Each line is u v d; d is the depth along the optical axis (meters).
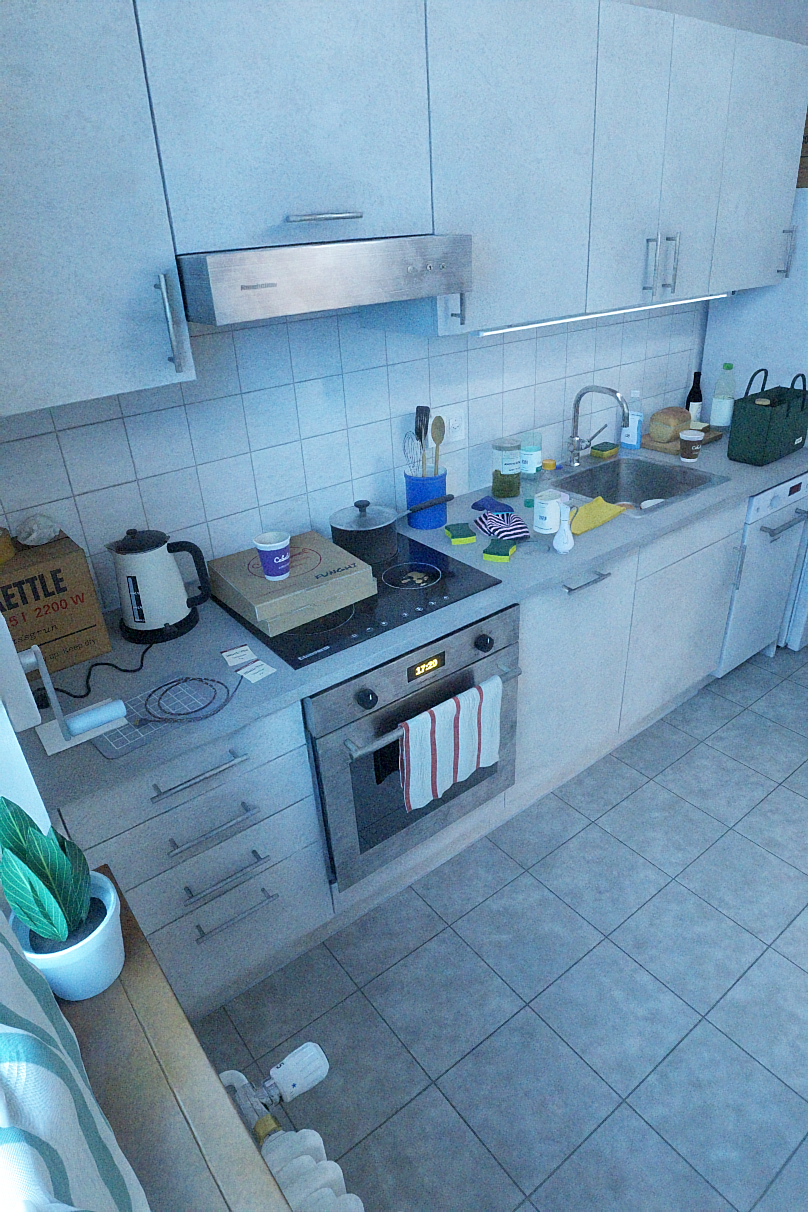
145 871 1.406
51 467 1.564
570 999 1.747
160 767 1.341
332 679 1.473
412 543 2.006
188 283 1.266
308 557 1.765
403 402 2.081
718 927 1.897
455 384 2.173
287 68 1.258
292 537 1.884
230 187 1.277
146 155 1.176
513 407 2.356
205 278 1.204
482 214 1.628
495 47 1.490
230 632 1.634
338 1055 1.656
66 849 0.712
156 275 1.257
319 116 1.325
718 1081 1.549
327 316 1.837
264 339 1.757
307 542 1.849
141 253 1.229
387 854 1.795
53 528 1.502
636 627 2.221
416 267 1.426
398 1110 1.541
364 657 1.511
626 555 2.042
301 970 1.859
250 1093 0.929
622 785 2.398
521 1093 1.558
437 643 1.625
